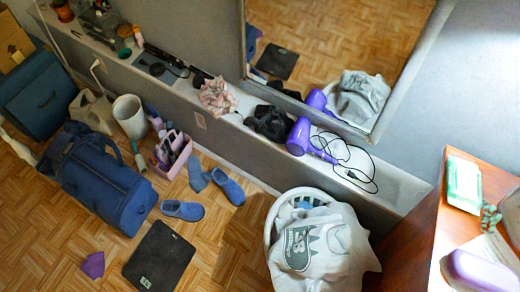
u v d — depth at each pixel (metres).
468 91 0.847
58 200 1.596
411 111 0.997
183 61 1.537
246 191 1.626
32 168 1.697
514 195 0.744
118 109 1.714
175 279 1.371
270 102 1.385
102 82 1.937
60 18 1.713
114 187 1.354
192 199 1.601
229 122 1.337
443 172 0.845
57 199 1.599
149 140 1.798
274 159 1.385
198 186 1.613
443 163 0.865
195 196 1.610
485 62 0.772
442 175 0.842
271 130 1.272
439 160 1.073
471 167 0.818
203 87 1.395
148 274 1.382
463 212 0.783
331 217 1.142
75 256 1.446
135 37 1.526
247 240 1.488
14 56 1.499
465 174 0.805
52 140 1.796
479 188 0.787
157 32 1.502
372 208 1.216
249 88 1.400
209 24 1.251
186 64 1.525
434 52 0.825
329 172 1.204
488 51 0.751
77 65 1.976
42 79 1.635
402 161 1.178
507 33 0.704
